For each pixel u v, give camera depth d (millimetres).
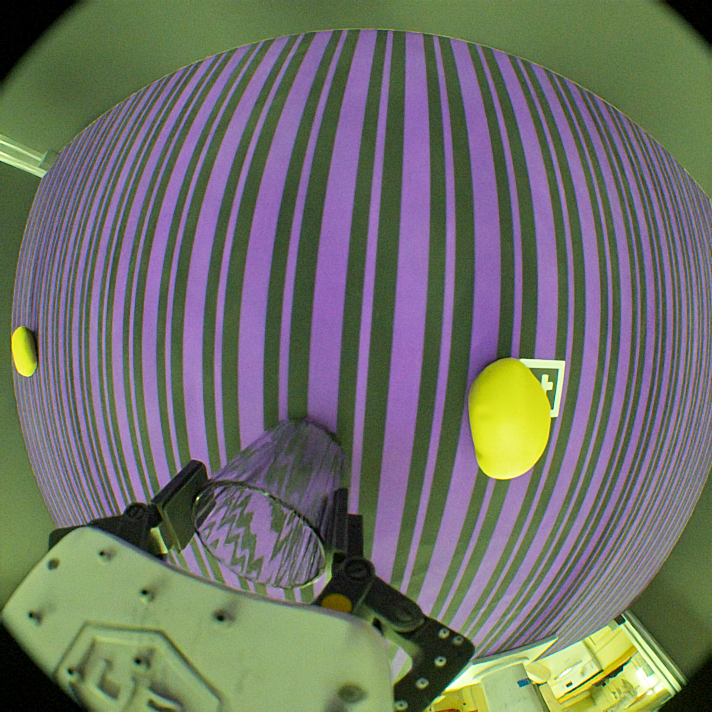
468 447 181
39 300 177
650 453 183
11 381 181
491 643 207
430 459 182
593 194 165
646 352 175
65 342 180
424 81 159
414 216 171
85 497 197
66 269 174
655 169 155
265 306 176
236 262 174
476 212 170
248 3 80
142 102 156
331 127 165
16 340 135
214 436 183
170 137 163
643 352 175
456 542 188
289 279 174
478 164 166
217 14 81
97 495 195
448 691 844
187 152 166
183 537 76
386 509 186
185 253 173
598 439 181
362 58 157
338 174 169
